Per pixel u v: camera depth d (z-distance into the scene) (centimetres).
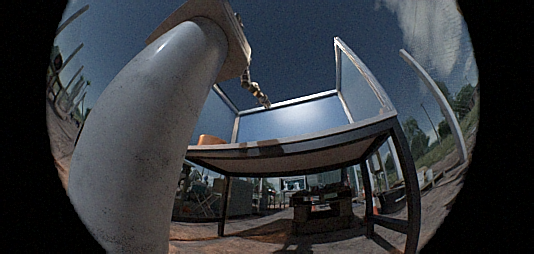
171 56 15.1
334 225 85.6
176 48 16.3
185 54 17.2
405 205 48.8
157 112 11.3
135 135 8.3
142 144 8.6
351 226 73.2
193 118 17.9
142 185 6.9
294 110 154.0
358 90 84.8
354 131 46.7
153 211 6.7
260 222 162.9
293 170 103.8
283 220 180.4
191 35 19.8
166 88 13.1
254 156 59.5
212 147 71.8
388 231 28.0
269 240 79.5
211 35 24.4
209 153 70.8
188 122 16.3
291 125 142.3
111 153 5.4
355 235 51.0
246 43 37.5
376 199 162.4
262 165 91.4
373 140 58.5
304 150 51.8
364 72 61.9
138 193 6.1
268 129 151.3
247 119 175.2
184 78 16.1
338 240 53.9
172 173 11.6
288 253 49.5
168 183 10.4
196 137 107.0
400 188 64.6
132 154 7.3
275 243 71.4
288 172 104.2
